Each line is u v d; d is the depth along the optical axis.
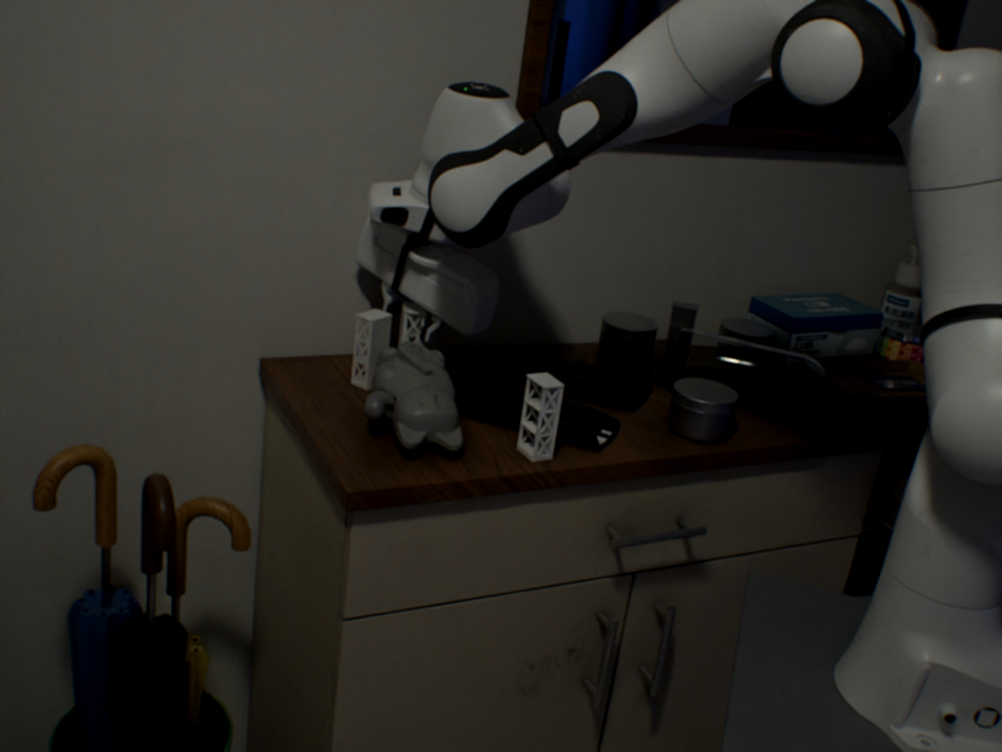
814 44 0.861
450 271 1.248
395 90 1.319
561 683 1.322
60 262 1.222
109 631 1.221
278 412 1.329
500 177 1.067
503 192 1.070
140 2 1.157
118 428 1.327
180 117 1.220
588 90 1.011
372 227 1.313
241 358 1.364
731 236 1.641
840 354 1.646
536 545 1.218
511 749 1.328
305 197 1.320
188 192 1.256
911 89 0.864
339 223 1.353
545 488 1.177
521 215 1.124
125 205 1.230
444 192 1.092
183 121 1.223
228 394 1.375
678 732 1.461
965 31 1.693
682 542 1.322
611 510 1.248
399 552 1.136
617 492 1.242
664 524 1.296
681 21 0.985
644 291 1.608
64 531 1.347
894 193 1.758
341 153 1.319
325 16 1.248
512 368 1.422
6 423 1.264
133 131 1.203
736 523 1.352
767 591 1.222
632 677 1.376
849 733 1.005
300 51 1.251
